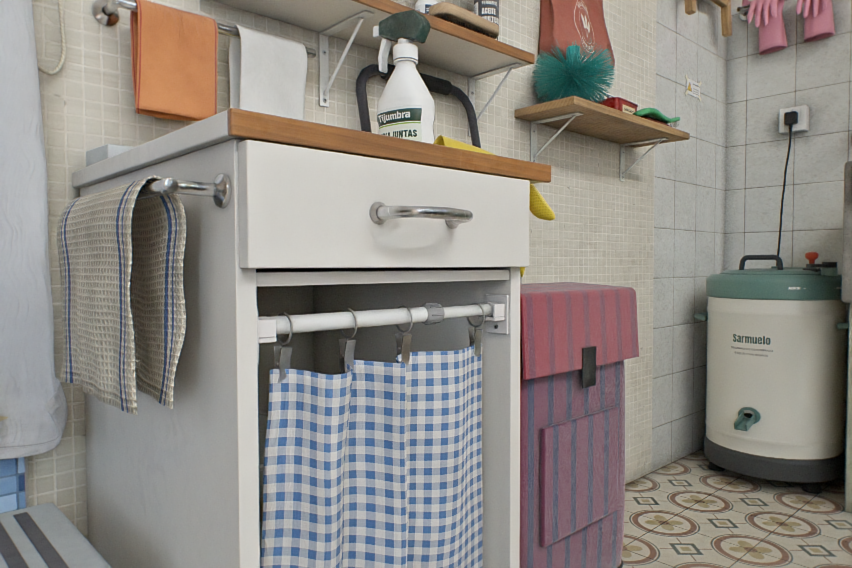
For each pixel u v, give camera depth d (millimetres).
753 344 1744
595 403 972
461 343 793
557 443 892
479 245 670
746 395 1761
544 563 894
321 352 1027
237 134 481
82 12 812
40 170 745
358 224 559
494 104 1368
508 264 703
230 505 516
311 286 1038
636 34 1775
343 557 611
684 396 2043
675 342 1989
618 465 1026
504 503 748
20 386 754
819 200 2010
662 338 1928
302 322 555
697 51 2044
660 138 1642
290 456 555
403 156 596
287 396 552
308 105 1047
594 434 958
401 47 879
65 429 811
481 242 672
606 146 1682
